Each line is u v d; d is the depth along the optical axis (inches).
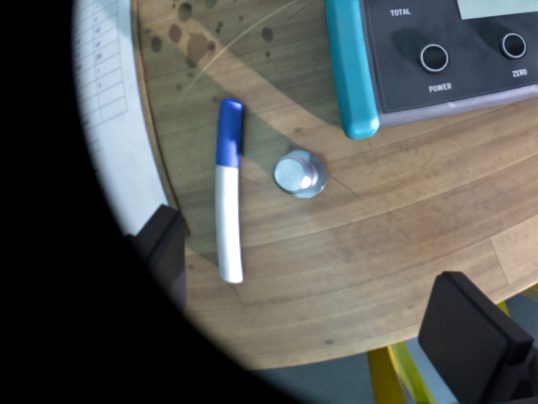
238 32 8.83
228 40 8.64
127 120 6.33
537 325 38.29
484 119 10.46
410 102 8.27
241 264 6.54
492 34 9.64
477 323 2.57
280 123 8.46
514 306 38.73
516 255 9.18
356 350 6.60
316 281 7.16
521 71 9.52
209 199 6.90
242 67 8.56
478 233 9.12
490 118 10.53
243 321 5.78
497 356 2.16
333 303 7.04
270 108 8.49
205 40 8.35
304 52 9.38
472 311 2.70
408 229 8.58
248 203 7.32
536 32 10.13
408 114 8.24
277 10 9.49
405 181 9.07
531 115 11.00
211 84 8.04
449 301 3.05
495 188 9.78
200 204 6.72
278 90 8.75
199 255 6.10
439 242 8.70
